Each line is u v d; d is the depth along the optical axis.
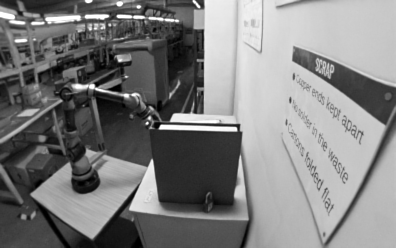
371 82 0.147
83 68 2.956
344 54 0.199
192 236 0.767
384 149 0.134
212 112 1.933
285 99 0.454
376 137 0.141
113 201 0.945
